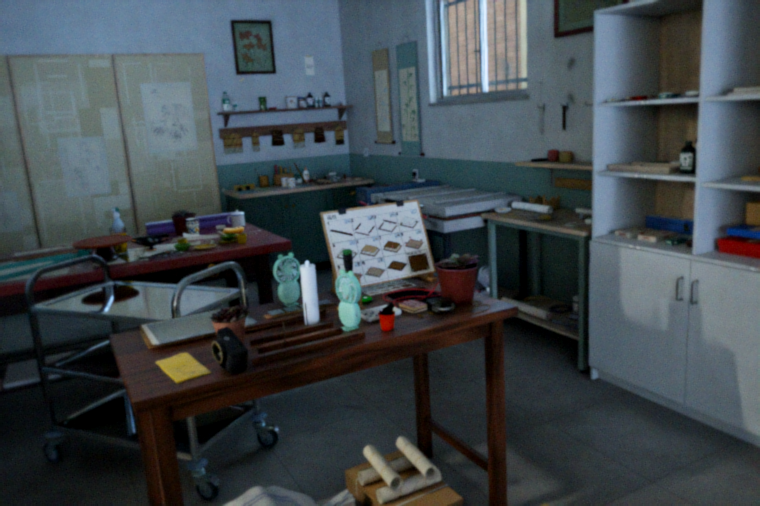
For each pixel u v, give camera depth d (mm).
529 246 4438
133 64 5582
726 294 2656
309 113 6496
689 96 2726
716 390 2768
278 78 6284
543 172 4200
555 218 3756
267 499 2165
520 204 4107
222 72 6014
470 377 3571
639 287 3051
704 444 2741
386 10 5656
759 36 2753
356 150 6625
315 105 6436
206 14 5863
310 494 2554
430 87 5238
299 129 6401
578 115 3856
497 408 2225
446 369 3702
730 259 2667
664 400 3096
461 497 2321
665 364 2986
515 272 4619
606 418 3017
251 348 1912
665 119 3320
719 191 2789
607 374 3403
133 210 5774
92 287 3006
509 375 3566
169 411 1664
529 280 4495
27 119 5262
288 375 1830
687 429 2872
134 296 2827
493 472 2286
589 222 3509
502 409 2237
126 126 5634
